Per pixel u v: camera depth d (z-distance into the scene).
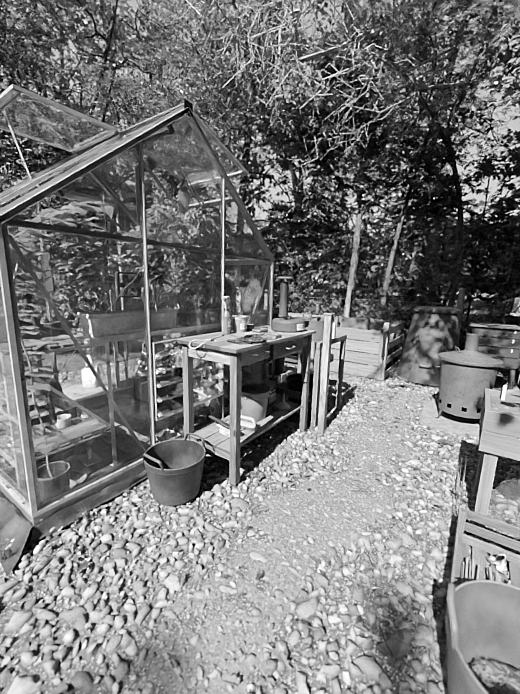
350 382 3.837
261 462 2.072
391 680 0.939
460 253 4.638
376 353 3.938
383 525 1.522
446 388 2.683
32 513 1.386
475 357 2.540
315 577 1.254
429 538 1.478
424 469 2.016
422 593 1.200
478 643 0.920
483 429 1.431
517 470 2.048
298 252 6.365
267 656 0.974
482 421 1.499
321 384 2.454
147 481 1.837
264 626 1.064
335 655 0.981
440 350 3.690
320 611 1.132
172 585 1.200
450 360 2.588
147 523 1.513
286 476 1.934
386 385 3.741
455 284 4.748
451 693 0.790
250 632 1.043
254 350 1.796
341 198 5.149
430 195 4.296
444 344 3.695
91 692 0.894
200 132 1.856
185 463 1.853
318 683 0.927
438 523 1.561
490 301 4.983
